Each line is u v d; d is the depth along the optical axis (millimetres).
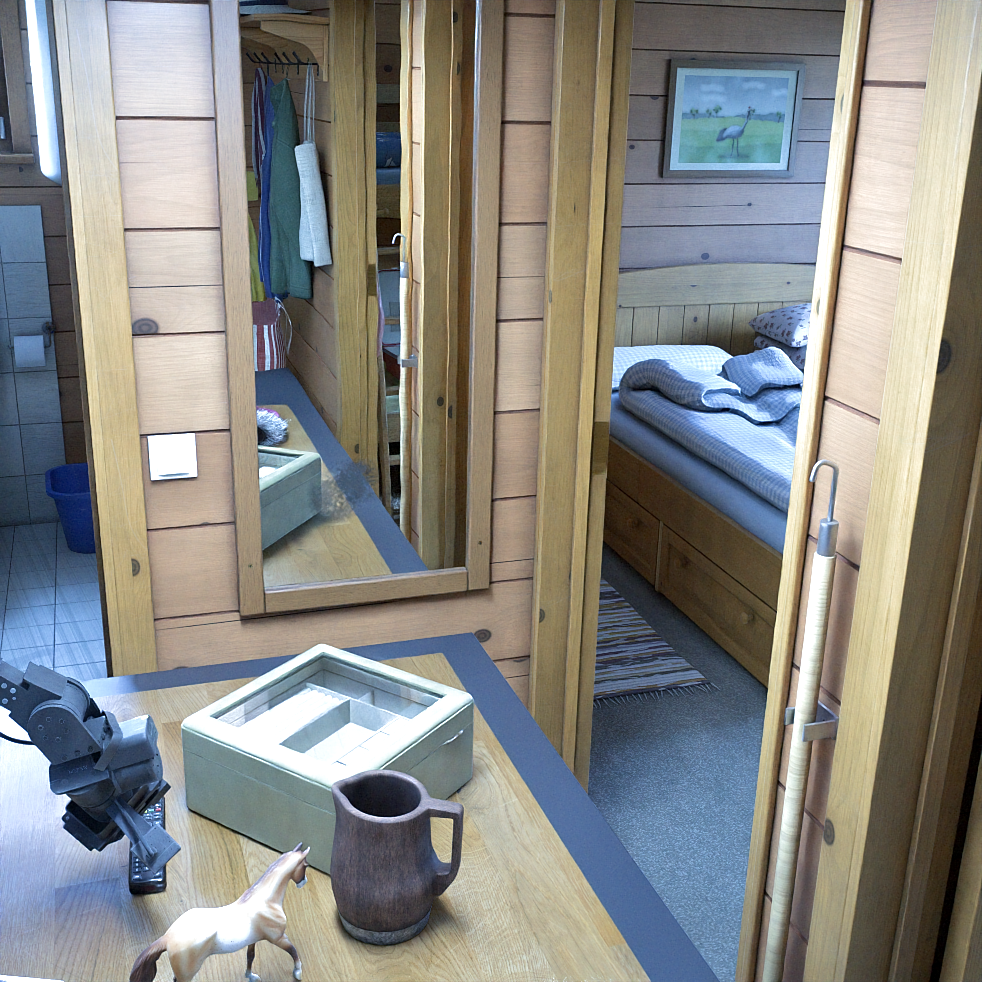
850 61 1282
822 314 1369
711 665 3662
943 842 1420
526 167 2117
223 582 2191
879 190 1275
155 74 1881
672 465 4012
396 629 2335
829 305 1362
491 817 1685
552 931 1465
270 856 1590
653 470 4070
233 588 2201
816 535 1443
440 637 2216
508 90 2063
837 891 1439
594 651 2450
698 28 4831
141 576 2125
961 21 1118
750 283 5218
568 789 1758
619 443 4350
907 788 1372
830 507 1351
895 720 1331
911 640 1300
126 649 2160
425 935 1453
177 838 1622
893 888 1419
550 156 2116
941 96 1152
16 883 1526
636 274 5034
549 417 2246
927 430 1215
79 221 1904
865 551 1329
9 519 4593
